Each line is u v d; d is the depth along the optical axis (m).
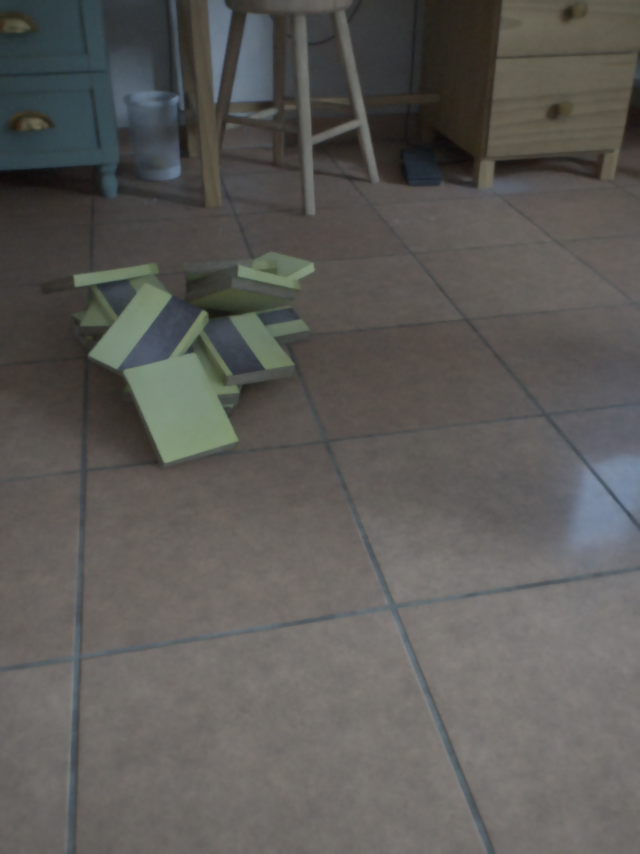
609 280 1.661
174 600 0.920
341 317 1.522
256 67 2.409
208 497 1.075
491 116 2.047
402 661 0.847
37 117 1.924
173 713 0.795
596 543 0.998
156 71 2.359
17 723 0.786
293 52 1.875
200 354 1.303
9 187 2.182
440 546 0.994
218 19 2.323
